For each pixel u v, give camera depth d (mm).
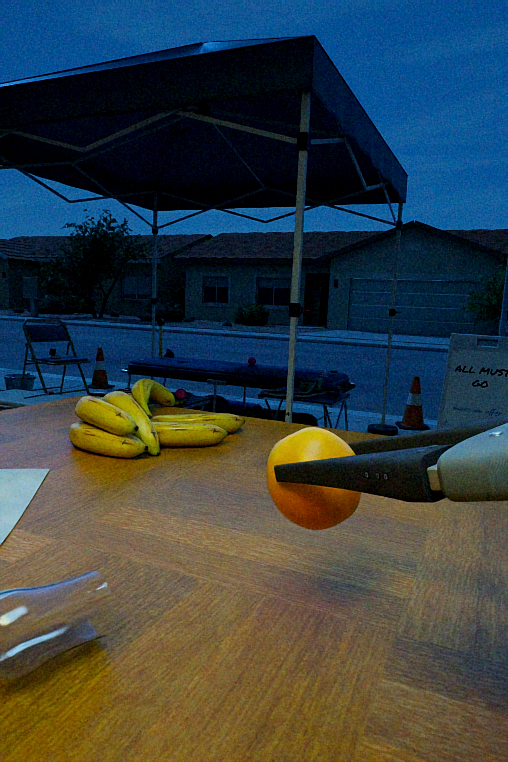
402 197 4189
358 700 304
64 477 654
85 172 4310
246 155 4430
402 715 294
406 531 539
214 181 4915
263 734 277
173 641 349
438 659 343
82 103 2618
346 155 4232
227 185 4937
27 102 2767
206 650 341
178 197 5112
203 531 518
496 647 358
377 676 324
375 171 4331
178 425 796
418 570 459
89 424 805
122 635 353
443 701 306
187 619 374
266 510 578
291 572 446
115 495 602
